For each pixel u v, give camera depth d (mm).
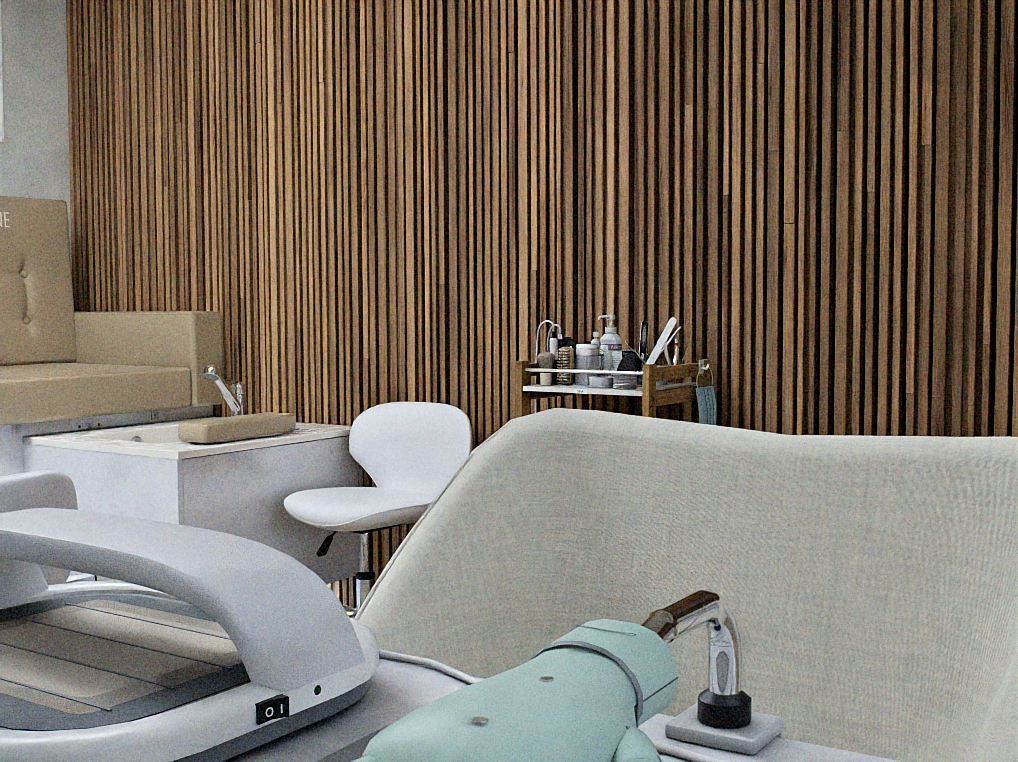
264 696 593
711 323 3022
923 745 928
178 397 3812
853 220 2827
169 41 4040
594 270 3207
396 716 655
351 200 3658
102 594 813
